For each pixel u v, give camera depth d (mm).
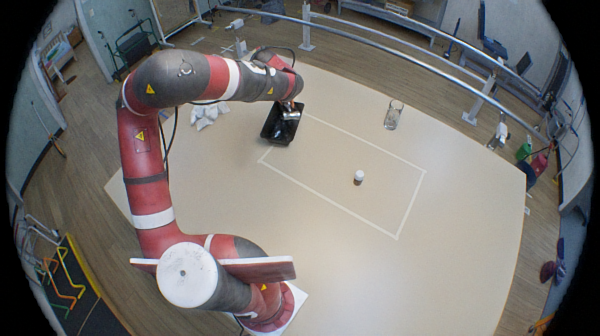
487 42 2458
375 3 3446
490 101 1234
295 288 799
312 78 1401
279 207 984
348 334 719
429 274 812
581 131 1301
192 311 1405
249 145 1150
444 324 698
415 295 775
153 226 476
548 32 1693
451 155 1097
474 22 2732
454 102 2408
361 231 922
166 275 255
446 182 1019
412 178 1037
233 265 314
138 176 457
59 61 3200
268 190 1025
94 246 1609
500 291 725
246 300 406
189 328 1337
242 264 315
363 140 1151
